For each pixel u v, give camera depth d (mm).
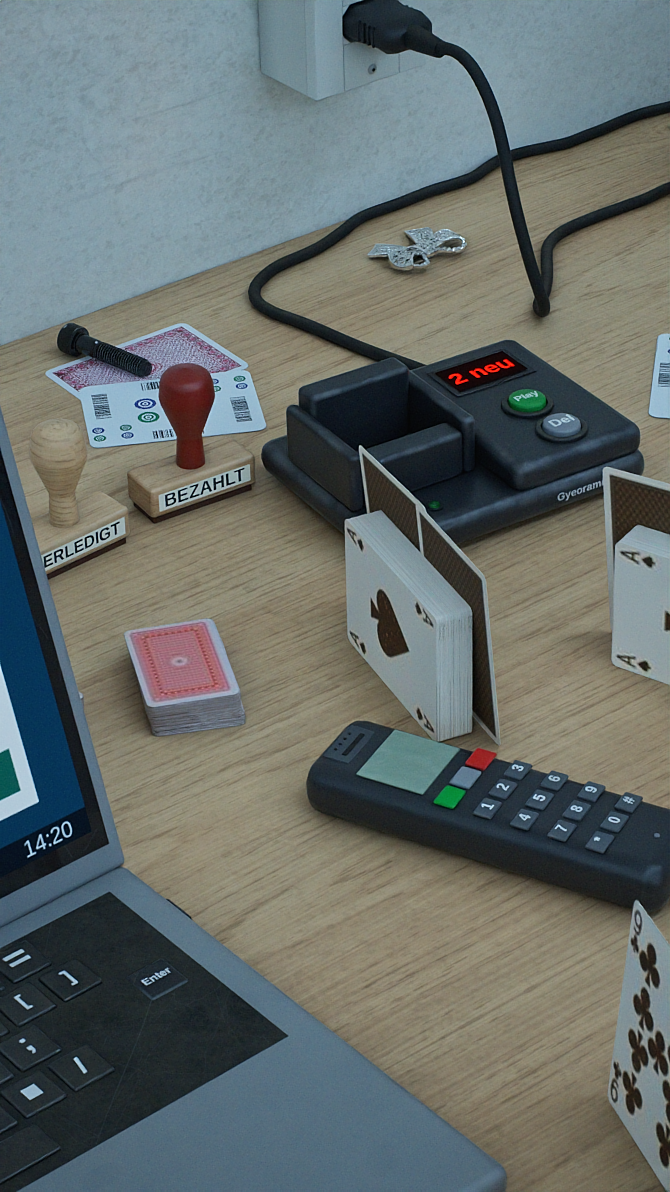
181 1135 1003
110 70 1496
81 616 1306
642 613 1238
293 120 1588
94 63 1488
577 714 1233
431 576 1209
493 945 1108
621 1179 1002
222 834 1170
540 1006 1078
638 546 1224
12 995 1064
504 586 1317
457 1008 1078
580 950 1104
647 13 1723
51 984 1069
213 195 1575
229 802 1188
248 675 1263
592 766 1201
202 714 1227
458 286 1566
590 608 1300
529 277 1492
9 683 1087
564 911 1124
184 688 1230
